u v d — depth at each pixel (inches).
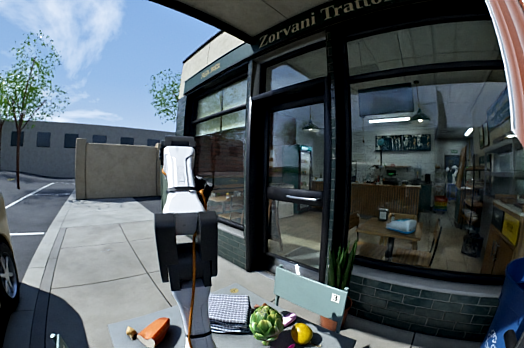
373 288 55.27
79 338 29.40
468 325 33.69
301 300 31.91
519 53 4.34
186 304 10.70
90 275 62.98
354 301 58.98
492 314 29.48
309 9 68.96
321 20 66.20
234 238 99.64
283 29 78.37
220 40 113.47
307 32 71.32
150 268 83.73
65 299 41.68
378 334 47.47
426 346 37.04
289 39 76.97
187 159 14.85
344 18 60.34
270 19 77.05
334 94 65.48
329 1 62.94
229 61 103.13
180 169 13.59
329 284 54.14
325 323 52.59
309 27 69.80
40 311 29.17
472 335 31.83
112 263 79.32
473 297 34.89
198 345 10.85
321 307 29.27
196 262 11.13
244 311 23.60
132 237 119.61
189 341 10.40
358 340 46.39
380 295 53.51
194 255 11.12
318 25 66.67
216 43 116.43
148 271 80.52
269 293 75.16
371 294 55.45
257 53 88.95
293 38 76.11
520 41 3.78
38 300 32.93
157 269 84.17
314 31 69.96
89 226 122.91
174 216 10.28
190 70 139.28
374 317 53.76
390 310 50.79
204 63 124.87
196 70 132.21
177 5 59.96
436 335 39.57
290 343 20.15
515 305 16.10
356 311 58.15
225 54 105.65
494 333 18.83
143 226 147.19
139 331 18.10
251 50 91.47
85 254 79.57
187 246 11.63
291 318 24.31
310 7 68.11
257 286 80.24
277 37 80.57
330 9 63.41
